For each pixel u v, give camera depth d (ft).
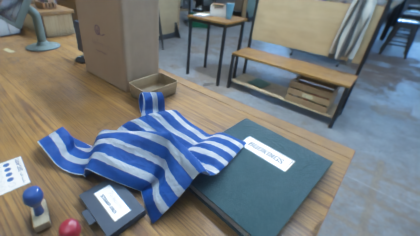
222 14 9.372
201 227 1.249
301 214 1.340
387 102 9.176
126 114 2.168
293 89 7.998
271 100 8.941
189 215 1.307
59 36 4.361
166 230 1.228
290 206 1.298
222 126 2.062
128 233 1.206
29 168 1.557
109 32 2.368
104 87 2.626
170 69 11.253
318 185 1.529
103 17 2.347
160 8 14.683
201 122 2.103
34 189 1.149
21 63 3.142
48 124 1.987
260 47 15.124
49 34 4.236
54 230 1.204
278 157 1.637
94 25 2.509
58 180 1.481
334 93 7.381
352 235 4.421
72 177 1.506
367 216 4.783
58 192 1.404
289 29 8.420
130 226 1.239
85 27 2.649
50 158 1.644
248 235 1.183
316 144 1.897
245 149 1.698
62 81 2.716
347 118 8.032
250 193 1.363
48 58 3.345
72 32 4.514
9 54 3.423
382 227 4.586
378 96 9.606
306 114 8.153
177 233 1.216
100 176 1.522
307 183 1.445
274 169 1.537
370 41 6.964
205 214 1.316
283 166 1.563
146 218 1.281
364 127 7.595
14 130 1.899
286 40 8.616
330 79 7.067
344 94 6.881
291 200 1.333
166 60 12.318
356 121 7.889
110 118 2.101
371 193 5.295
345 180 5.600
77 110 2.194
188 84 2.780
